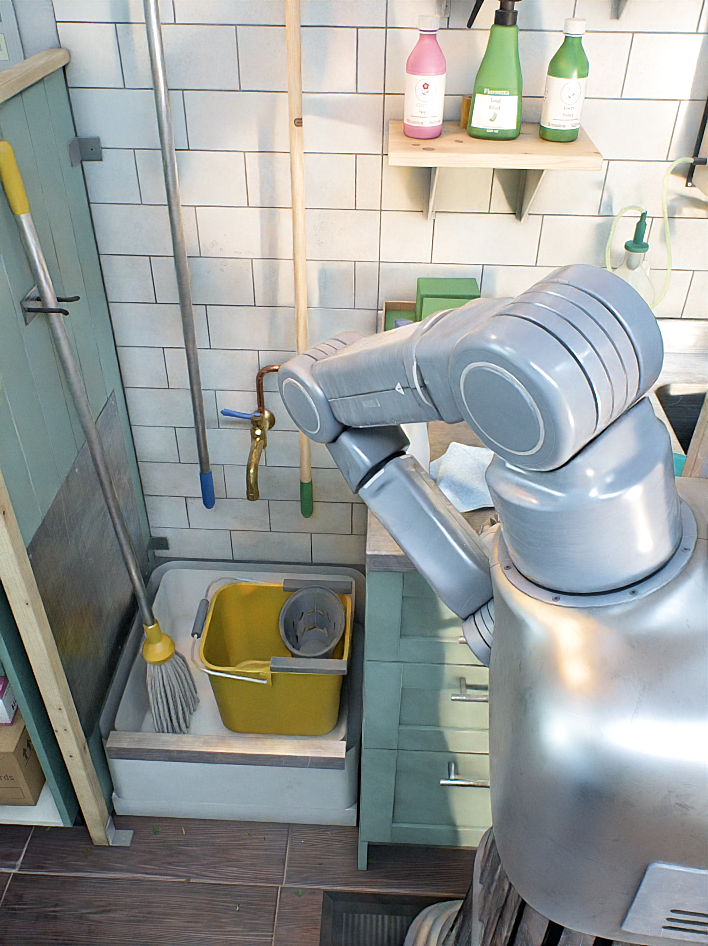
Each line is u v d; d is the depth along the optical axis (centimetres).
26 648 135.1
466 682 131.5
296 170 138.1
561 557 59.5
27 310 126.2
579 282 54.6
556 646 59.3
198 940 157.8
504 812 65.0
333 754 160.7
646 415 57.6
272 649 201.4
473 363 54.7
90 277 153.8
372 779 149.2
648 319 54.0
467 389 56.8
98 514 162.5
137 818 177.9
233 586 190.5
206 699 194.9
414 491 83.1
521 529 60.3
